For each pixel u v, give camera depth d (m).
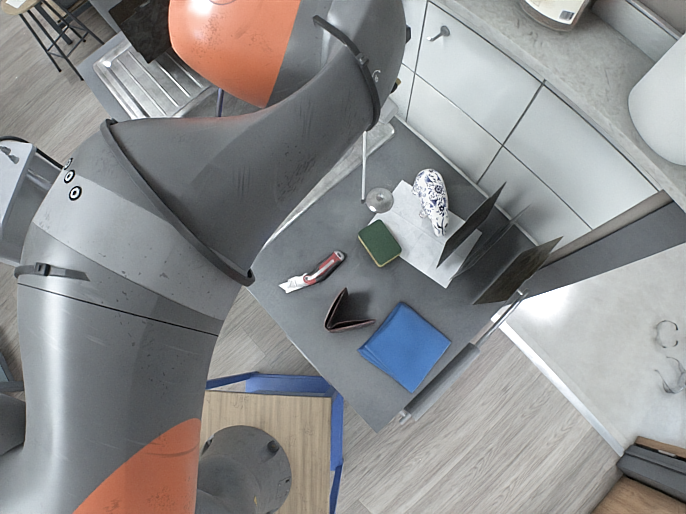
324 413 0.877
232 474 0.657
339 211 0.924
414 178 0.938
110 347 0.160
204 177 0.184
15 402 0.205
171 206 0.176
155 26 0.978
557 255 0.863
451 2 0.393
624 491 1.408
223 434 0.834
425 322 0.839
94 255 0.161
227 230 0.200
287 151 0.205
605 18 0.377
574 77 0.358
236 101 1.124
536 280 1.020
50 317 0.153
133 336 0.167
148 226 0.171
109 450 0.151
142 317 0.170
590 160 0.570
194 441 0.201
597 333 1.681
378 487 1.560
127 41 1.107
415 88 0.826
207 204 0.187
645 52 0.366
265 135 0.195
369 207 0.918
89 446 0.147
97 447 0.149
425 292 0.868
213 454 0.726
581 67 0.361
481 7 0.385
